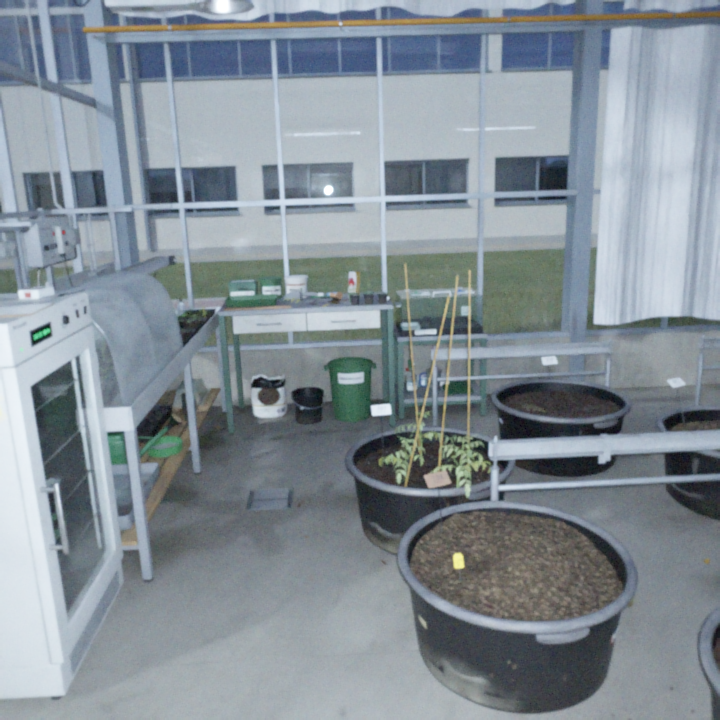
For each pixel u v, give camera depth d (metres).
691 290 5.036
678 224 4.894
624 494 3.568
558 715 2.100
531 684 2.056
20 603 2.108
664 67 4.696
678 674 2.256
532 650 2.009
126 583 2.899
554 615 2.135
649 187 4.904
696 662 2.310
